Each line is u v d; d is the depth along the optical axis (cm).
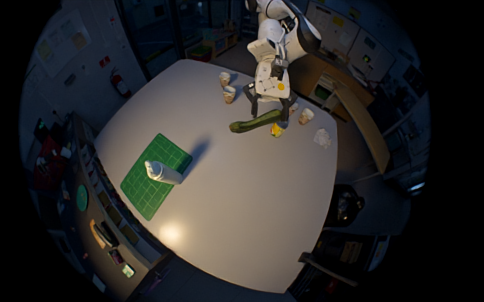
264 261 30.3
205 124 70.8
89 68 71.1
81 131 63.9
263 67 28.4
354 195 53.5
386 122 104.5
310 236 34.1
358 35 70.7
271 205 46.4
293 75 167.4
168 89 89.5
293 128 69.2
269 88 28.3
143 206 43.7
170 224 40.7
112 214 38.1
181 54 213.4
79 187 28.5
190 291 42.3
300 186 50.1
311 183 50.2
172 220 42.0
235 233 39.8
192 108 77.6
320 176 51.6
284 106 30.2
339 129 155.2
